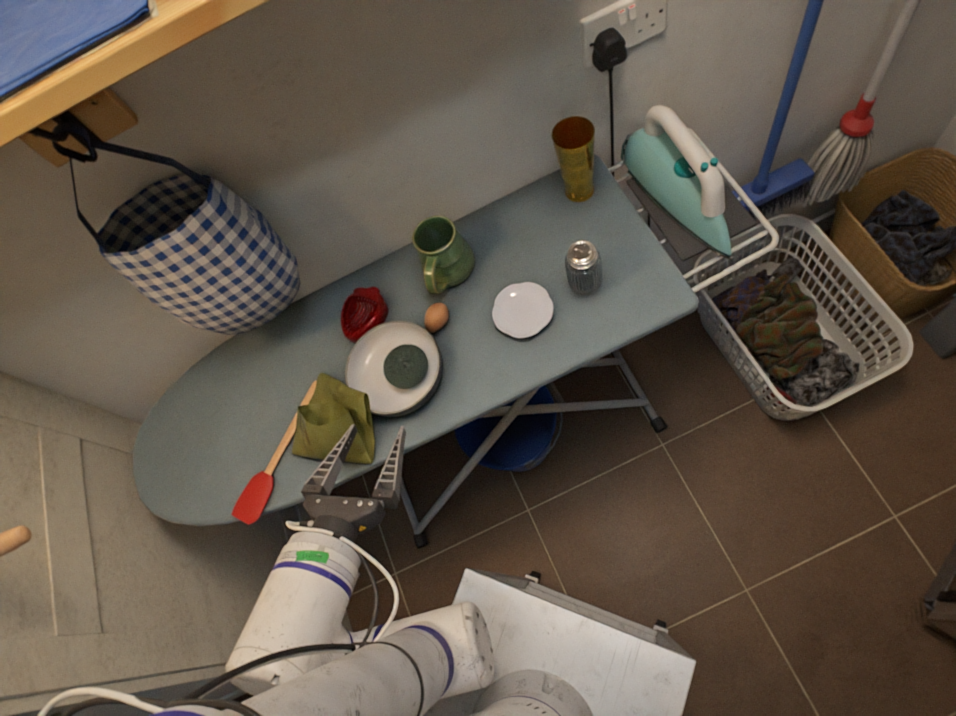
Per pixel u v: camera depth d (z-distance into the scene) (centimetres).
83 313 94.2
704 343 182.9
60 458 100.2
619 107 104.4
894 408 164.0
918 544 150.4
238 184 85.8
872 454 160.8
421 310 105.9
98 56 46.2
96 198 78.1
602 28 87.2
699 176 90.5
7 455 90.9
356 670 46.1
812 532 157.0
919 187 173.1
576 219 106.1
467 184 105.6
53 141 63.9
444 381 99.7
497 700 79.0
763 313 168.2
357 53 76.1
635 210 104.3
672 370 181.9
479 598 95.1
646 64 98.1
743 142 129.3
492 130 97.1
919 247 164.3
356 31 73.6
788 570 155.0
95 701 36.5
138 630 99.6
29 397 99.8
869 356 170.7
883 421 163.4
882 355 156.7
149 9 46.7
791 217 164.7
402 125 88.9
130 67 47.7
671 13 91.0
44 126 65.8
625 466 174.2
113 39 46.4
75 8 48.4
